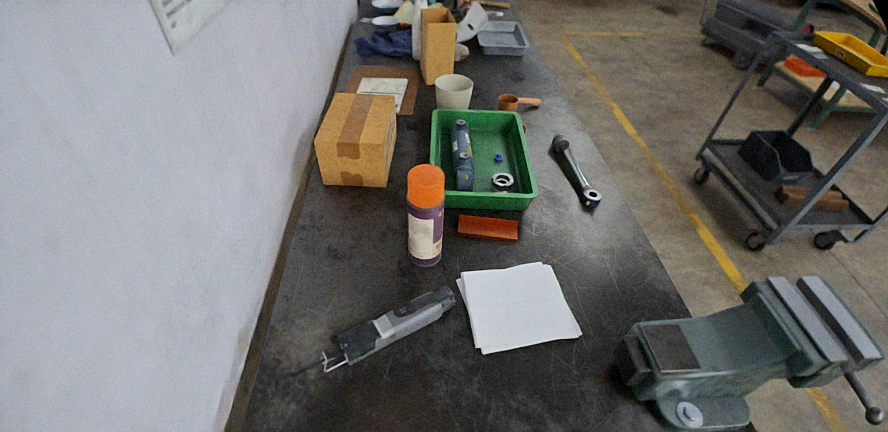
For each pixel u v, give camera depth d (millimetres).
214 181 576
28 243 292
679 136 2788
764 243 1957
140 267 416
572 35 4126
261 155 757
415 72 1331
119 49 387
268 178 794
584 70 3515
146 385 423
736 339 525
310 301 689
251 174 710
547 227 833
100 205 363
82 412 338
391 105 936
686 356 526
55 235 315
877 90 1502
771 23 3436
